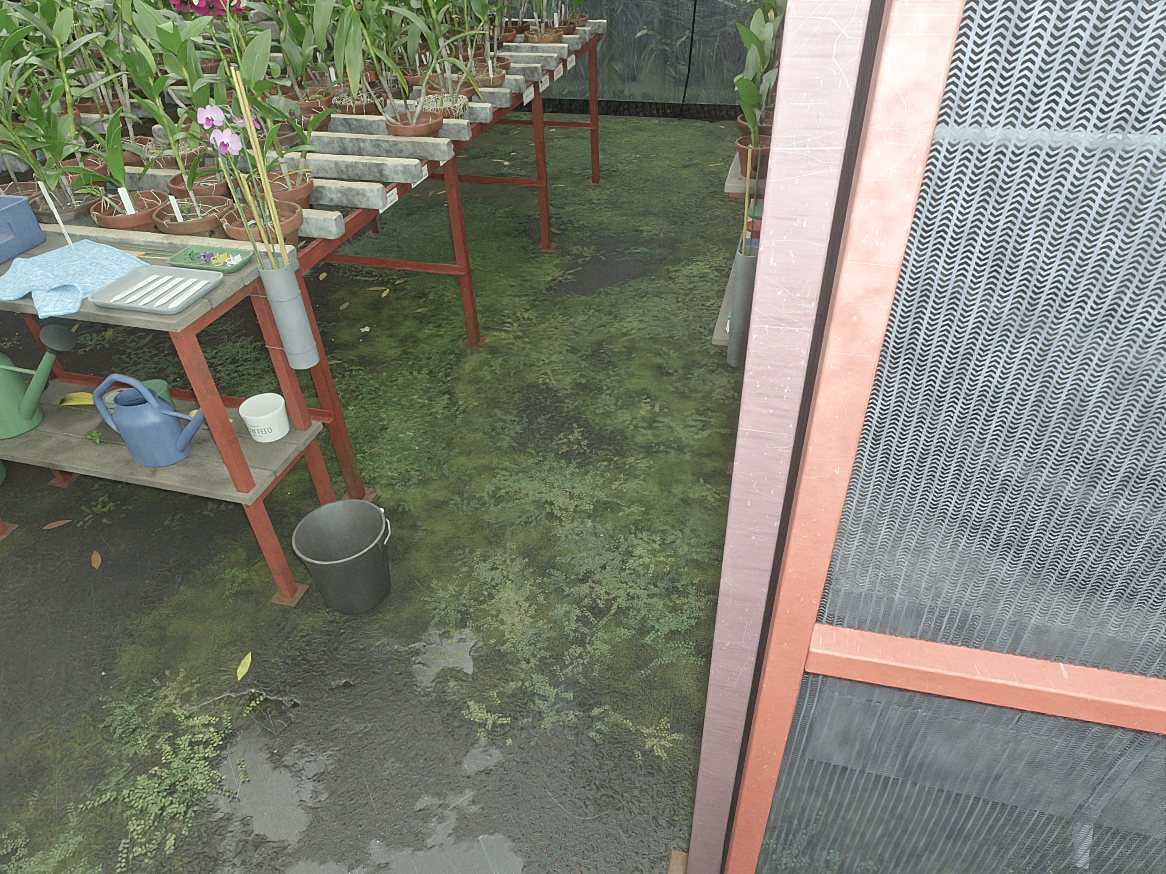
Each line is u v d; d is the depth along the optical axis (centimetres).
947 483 49.6
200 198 184.0
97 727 163.1
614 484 220.2
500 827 143.6
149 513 216.8
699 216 378.2
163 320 140.2
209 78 167.9
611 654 173.7
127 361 284.5
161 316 141.5
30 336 302.5
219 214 174.6
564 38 346.6
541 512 211.9
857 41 37.5
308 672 172.5
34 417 189.7
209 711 165.3
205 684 170.8
